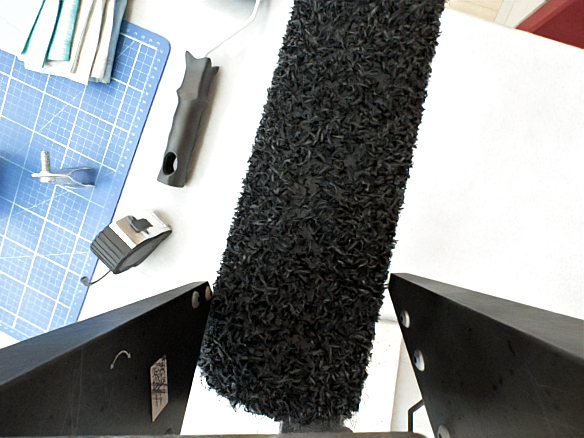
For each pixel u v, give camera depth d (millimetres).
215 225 355
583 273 306
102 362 60
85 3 320
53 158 371
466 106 301
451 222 318
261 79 326
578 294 310
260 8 317
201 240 360
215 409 387
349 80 118
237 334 113
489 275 319
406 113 125
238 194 346
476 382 64
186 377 100
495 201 309
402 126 123
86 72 328
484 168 307
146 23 336
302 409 103
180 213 359
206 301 124
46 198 379
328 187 114
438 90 303
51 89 359
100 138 359
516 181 304
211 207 353
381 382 341
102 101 352
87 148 363
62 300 396
